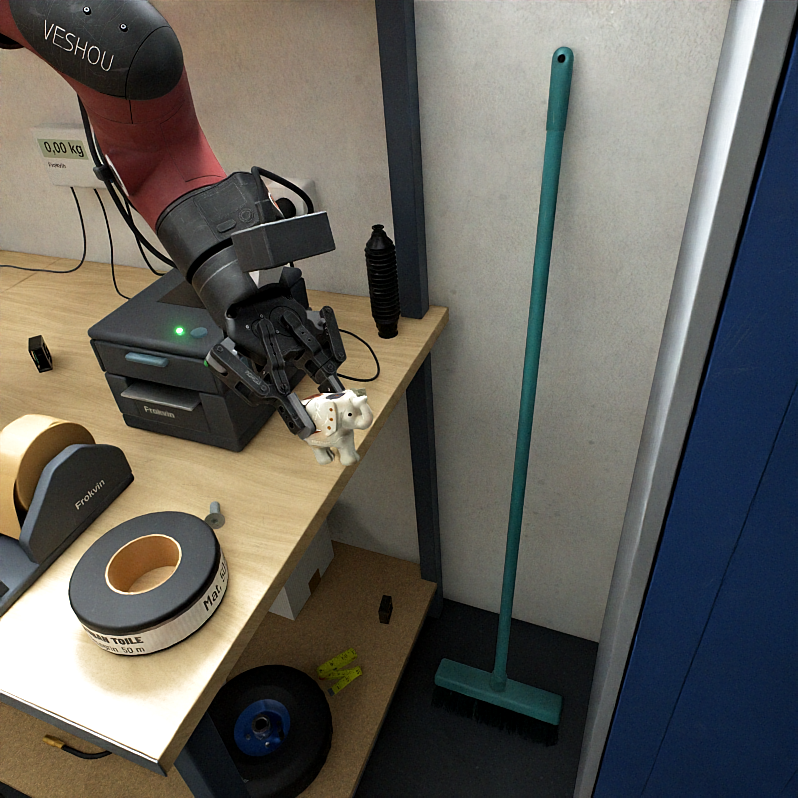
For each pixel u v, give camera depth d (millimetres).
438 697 1451
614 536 1320
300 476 814
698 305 457
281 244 490
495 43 862
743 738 736
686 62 795
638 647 709
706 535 579
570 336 1083
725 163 399
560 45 835
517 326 1110
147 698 595
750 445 508
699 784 828
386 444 1413
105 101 478
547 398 1177
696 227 589
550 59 849
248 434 857
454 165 983
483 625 1609
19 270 1390
